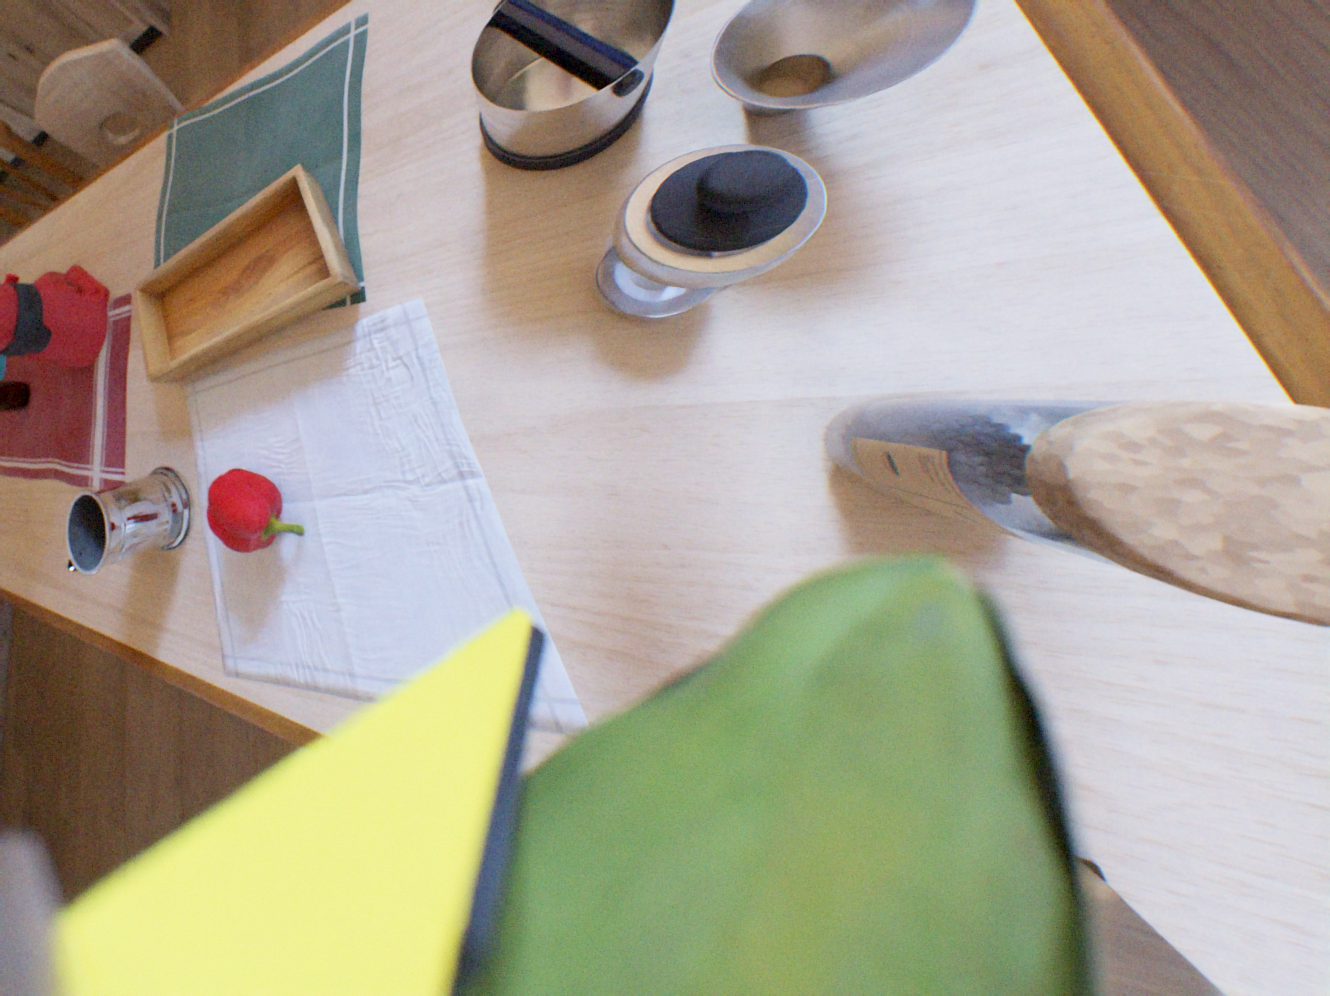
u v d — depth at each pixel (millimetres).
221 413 501
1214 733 160
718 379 254
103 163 947
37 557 710
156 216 650
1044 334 193
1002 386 197
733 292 256
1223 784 158
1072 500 120
